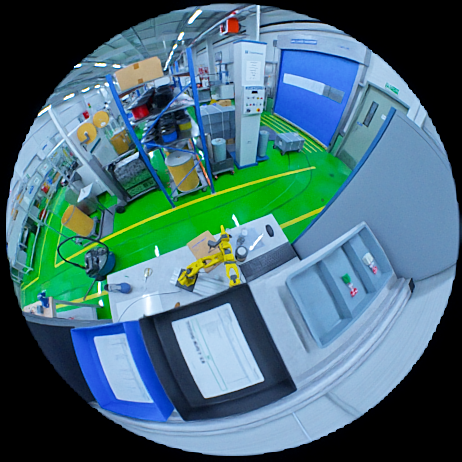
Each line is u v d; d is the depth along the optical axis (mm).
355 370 151
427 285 153
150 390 150
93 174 1837
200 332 261
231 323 271
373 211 374
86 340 209
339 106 2021
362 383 101
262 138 2232
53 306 613
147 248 1866
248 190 2325
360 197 414
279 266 960
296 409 124
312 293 298
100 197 2464
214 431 100
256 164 2627
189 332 260
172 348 243
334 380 150
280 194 2278
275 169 2593
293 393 162
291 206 2157
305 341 246
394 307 199
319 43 1037
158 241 1918
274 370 217
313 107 2688
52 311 569
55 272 1567
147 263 983
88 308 1210
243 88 1282
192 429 99
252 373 213
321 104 2417
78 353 151
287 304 293
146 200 2306
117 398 131
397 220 283
